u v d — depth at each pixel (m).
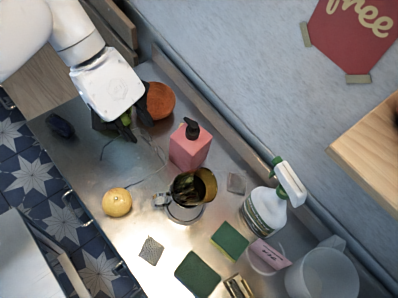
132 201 0.857
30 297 0.903
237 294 0.746
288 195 0.656
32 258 0.944
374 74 0.521
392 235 0.685
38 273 0.929
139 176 0.889
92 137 0.923
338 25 0.522
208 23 0.778
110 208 0.790
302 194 0.634
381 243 0.724
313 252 0.751
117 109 0.613
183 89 1.012
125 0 1.039
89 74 0.570
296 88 0.666
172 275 0.791
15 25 0.424
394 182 0.395
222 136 0.974
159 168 0.906
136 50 1.192
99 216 0.831
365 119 0.431
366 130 0.424
